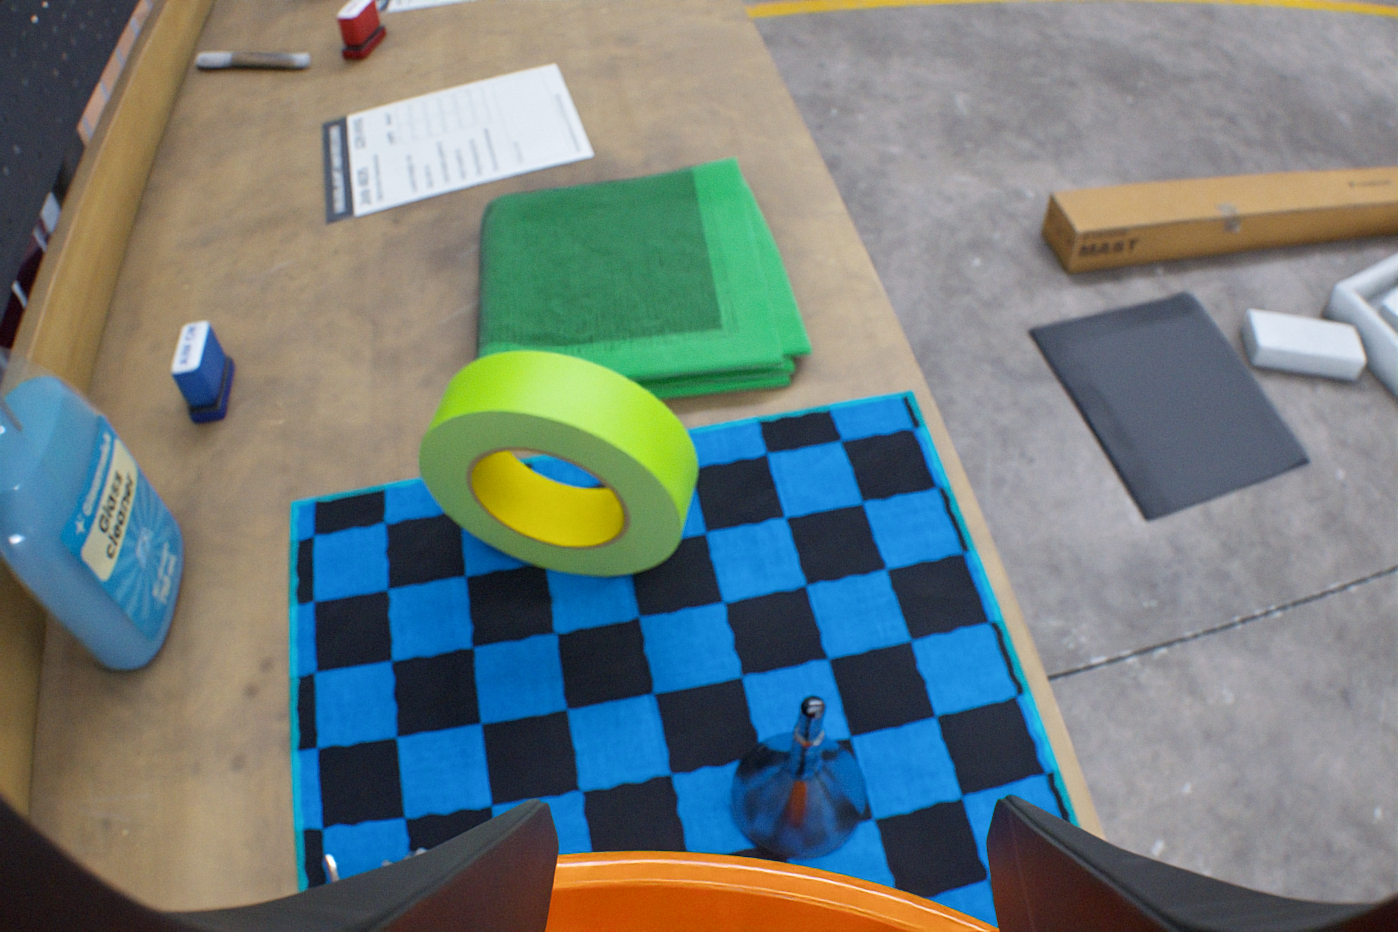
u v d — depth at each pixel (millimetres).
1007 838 133
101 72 701
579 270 671
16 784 458
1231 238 1990
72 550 442
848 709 505
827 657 523
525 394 457
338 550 568
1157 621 1518
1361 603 1510
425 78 864
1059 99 2369
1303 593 1530
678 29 895
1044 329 1886
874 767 487
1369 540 1584
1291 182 2019
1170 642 1497
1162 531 1617
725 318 640
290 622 540
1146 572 1572
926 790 478
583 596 548
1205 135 2296
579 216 704
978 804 472
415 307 685
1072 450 1722
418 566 561
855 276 690
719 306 647
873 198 2128
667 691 514
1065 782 477
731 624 536
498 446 476
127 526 492
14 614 500
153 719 504
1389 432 1727
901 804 474
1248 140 2293
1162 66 2491
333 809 476
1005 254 2020
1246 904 77
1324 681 1431
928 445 602
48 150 605
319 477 601
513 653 529
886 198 2127
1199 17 2687
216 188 785
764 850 463
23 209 566
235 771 487
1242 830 1301
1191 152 2249
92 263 677
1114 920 90
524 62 870
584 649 529
